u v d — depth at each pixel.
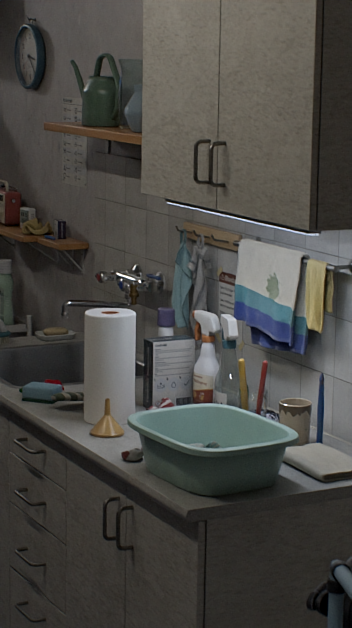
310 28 2.945
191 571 3.043
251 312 3.723
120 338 3.592
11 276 5.244
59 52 4.933
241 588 3.077
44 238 4.914
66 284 5.019
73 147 4.878
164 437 3.100
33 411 3.757
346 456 3.286
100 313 3.625
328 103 2.973
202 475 3.055
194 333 4.075
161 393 3.784
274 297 3.626
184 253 4.104
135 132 4.113
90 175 4.774
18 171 5.350
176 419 3.346
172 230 4.258
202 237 4.006
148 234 4.402
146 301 4.446
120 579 3.371
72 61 4.548
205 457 3.034
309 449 3.337
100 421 3.538
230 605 3.071
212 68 3.320
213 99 3.326
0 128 5.486
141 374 4.331
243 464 3.068
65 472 3.626
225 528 3.032
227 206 3.303
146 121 3.641
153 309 4.407
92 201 4.774
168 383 3.788
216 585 3.046
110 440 3.495
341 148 3.006
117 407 3.621
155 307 4.394
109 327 3.580
